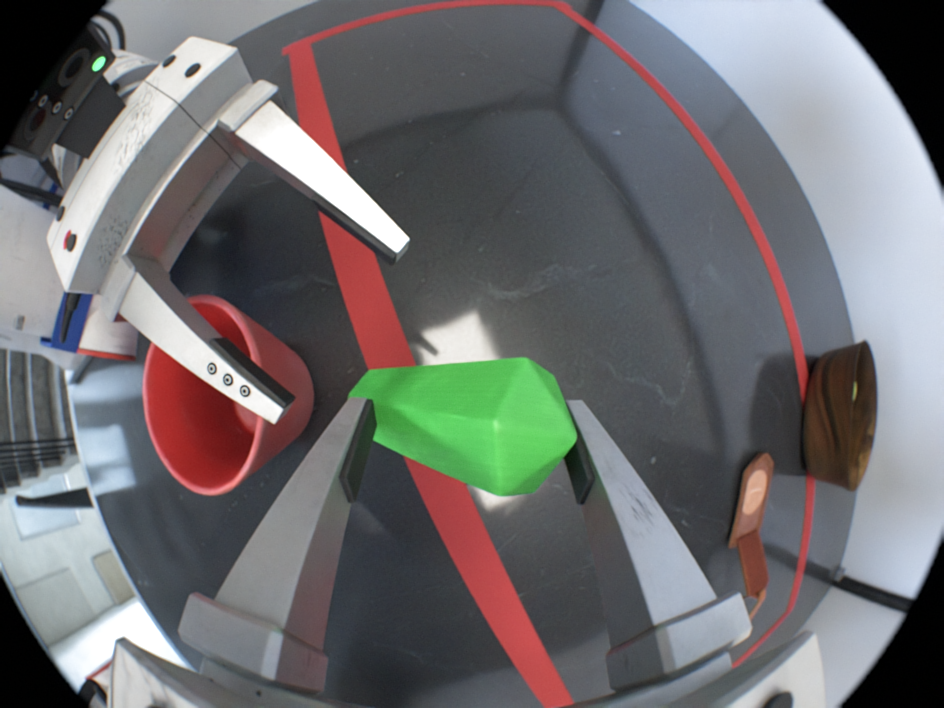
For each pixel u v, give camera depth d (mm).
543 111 255
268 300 230
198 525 210
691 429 237
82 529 1259
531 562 223
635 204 250
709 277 249
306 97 247
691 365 241
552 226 244
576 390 235
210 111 58
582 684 212
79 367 197
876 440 205
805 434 231
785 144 264
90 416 206
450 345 233
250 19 234
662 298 244
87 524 1393
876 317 193
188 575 203
